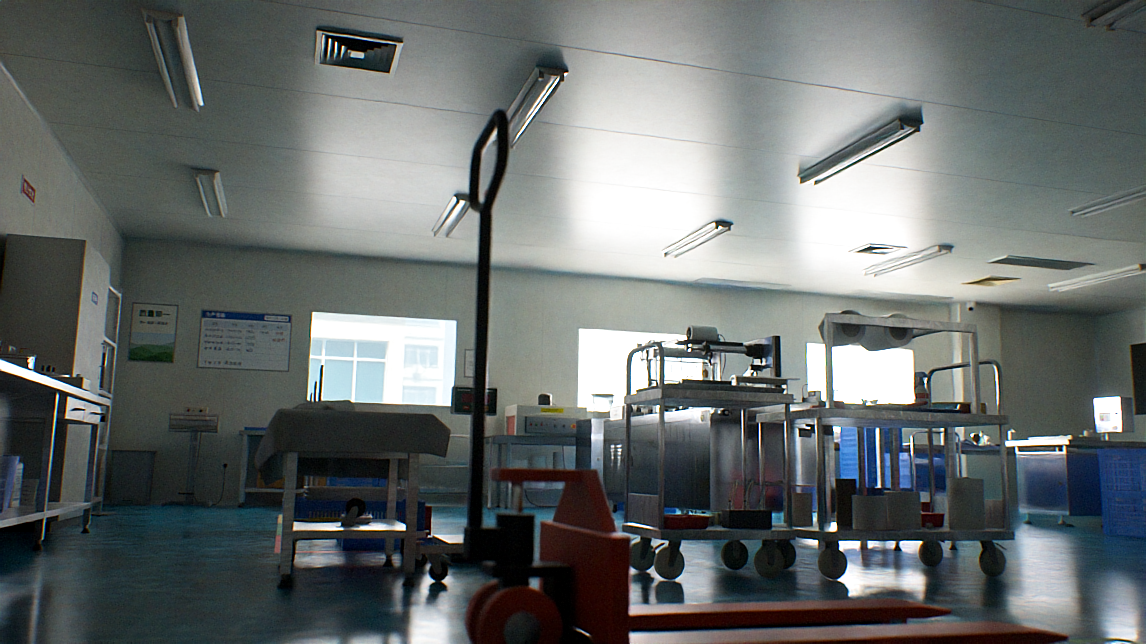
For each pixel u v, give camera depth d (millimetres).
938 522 4270
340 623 2568
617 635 1844
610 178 7511
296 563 4095
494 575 2004
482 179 7599
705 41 5087
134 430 9564
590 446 9503
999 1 4601
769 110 6040
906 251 9779
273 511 8496
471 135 6595
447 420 10514
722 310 11712
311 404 3413
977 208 8162
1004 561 4087
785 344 11906
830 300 12191
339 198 8216
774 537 3820
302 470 4055
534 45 5173
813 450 6330
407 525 3415
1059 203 7969
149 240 9851
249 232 9487
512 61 5382
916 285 11521
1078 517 10417
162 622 2532
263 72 5597
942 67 5357
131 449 9531
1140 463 7461
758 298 11885
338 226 9183
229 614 2686
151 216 8937
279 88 5831
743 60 5313
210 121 6418
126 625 2476
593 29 4972
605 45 5157
